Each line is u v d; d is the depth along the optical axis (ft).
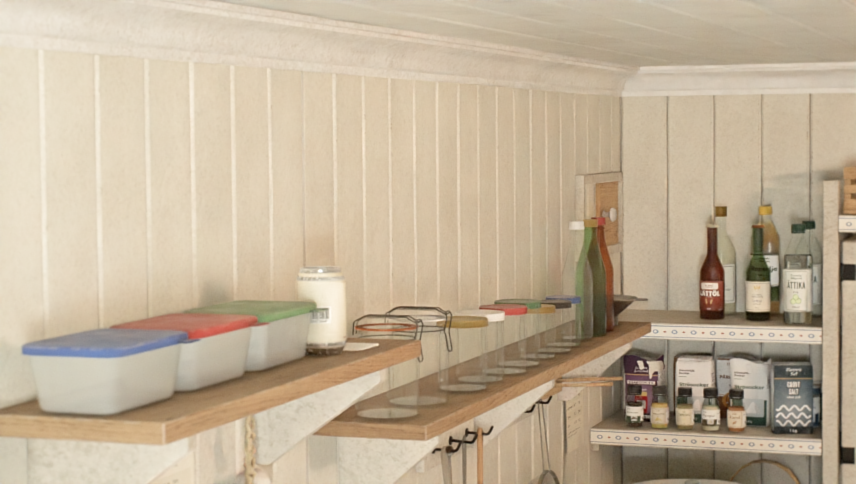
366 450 9.043
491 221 11.532
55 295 6.539
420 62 10.047
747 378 13.976
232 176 7.943
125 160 7.017
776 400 13.596
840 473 14.173
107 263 6.891
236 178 7.958
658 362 14.229
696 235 14.675
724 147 14.557
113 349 5.910
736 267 14.394
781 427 13.606
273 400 6.642
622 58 12.938
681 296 14.745
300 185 8.635
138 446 6.200
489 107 11.469
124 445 6.219
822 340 13.350
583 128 13.725
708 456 14.740
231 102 7.925
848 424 13.367
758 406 13.957
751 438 13.553
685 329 13.681
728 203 14.571
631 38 10.378
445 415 8.854
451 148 10.767
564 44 10.909
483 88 11.348
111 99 6.909
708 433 13.685
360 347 7.834
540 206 12.611
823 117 14.274
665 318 14.108
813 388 13.885
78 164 6.682
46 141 6.471
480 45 10.535
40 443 6.334
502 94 11.729
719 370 14.410
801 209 14.372
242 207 8.019
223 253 7.842
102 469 6.254
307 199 8.720
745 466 13.916
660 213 14.766
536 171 12.506
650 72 14.523
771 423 13.717
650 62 13.680
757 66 14.202
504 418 10.998
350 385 7.912
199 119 7.613
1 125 6.191
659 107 14.721
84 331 6.418
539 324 12.616
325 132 8.924
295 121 8.571
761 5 7.811
